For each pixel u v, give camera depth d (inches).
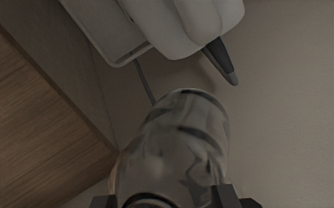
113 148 20.98
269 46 22.42
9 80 16.80
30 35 19.97
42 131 18.57
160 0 14.50
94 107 23.21
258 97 19.92
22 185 19.91
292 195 15.16
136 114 24.21
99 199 4.64
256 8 25.98
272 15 24.48
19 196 20.23
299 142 16.74
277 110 18.66
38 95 17.54
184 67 25.26
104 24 18.35
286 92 19.20
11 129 18.06
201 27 13.23
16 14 19.92
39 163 19.49
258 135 18.15
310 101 18.04
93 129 19.65
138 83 26.68
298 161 16.10
